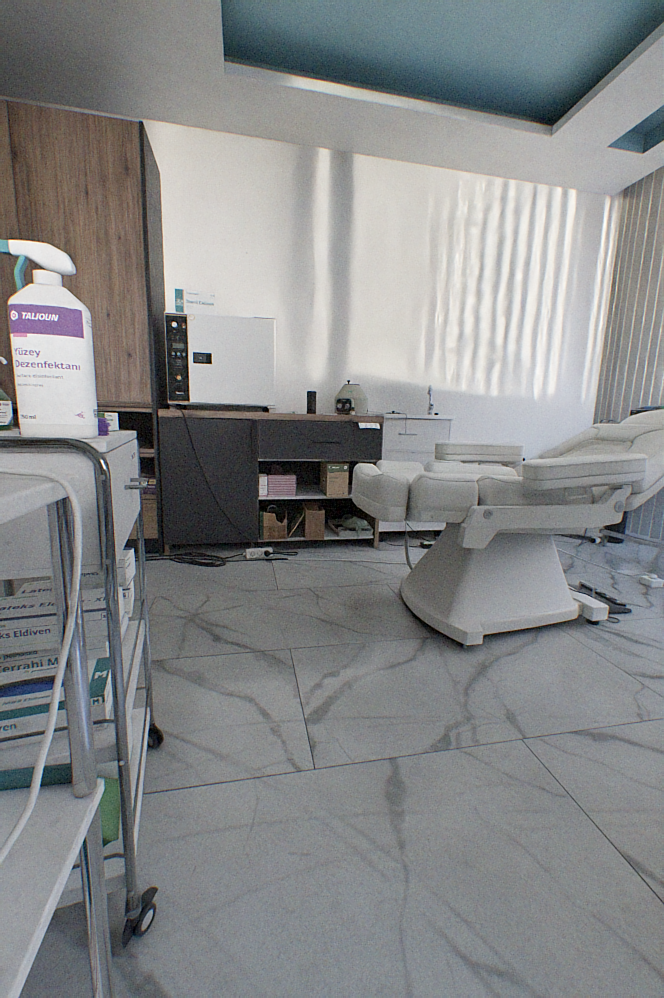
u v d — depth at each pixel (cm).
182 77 241.5
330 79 260.1
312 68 254.0
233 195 294.7
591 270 359.9
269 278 308.9
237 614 196.7
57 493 36.0
